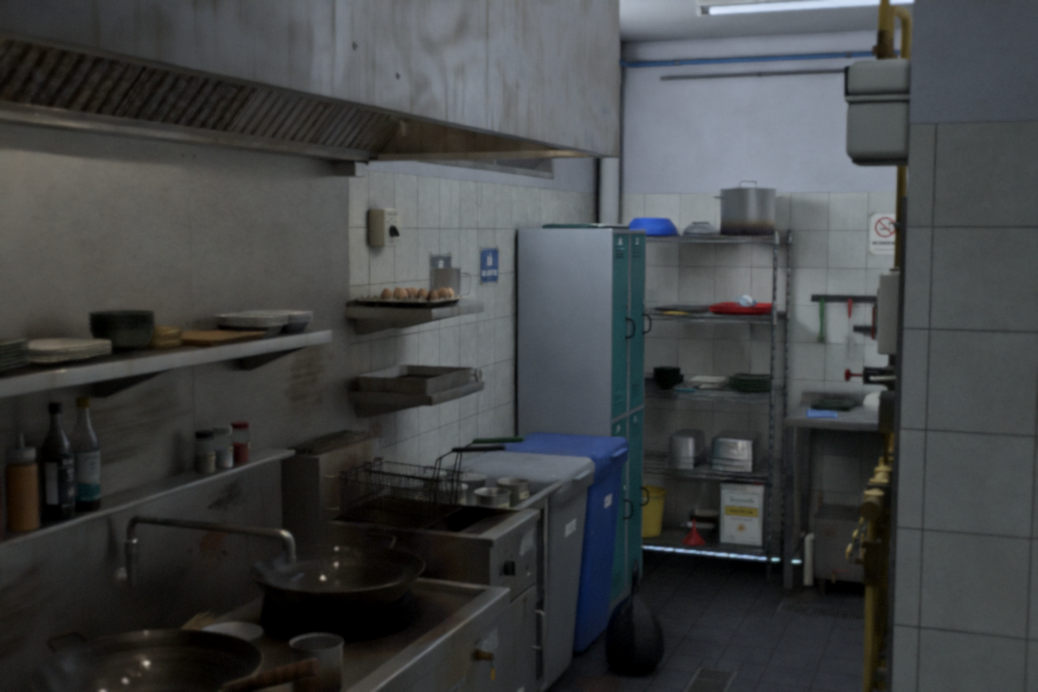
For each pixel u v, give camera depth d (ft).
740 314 20.483
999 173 7.680
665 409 22.602
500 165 18.857
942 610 8.025
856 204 21.104
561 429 18.603
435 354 16.055
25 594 8.964
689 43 21.880
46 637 9.184
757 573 21.210
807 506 21.615
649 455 22.221
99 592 9.726
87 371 8.560
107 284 9.968
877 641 9.038
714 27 20.602
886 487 8.696
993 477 7.844
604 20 11.956
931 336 7.905
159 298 10.606
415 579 10.573
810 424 19.520
